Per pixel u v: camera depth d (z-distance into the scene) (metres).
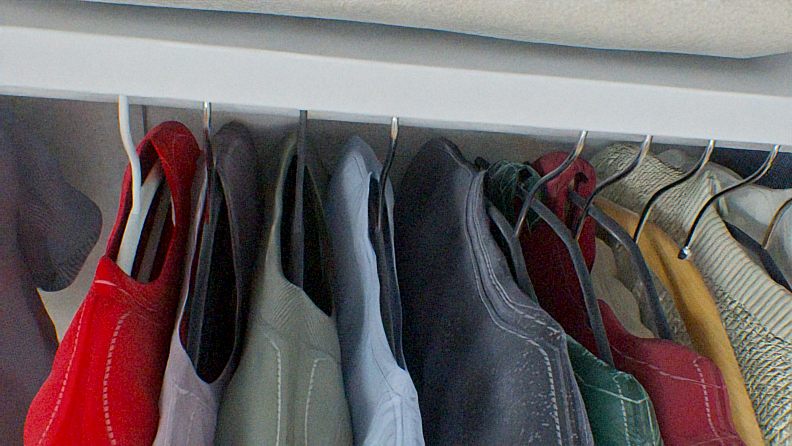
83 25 0.181
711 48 0.214
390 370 0.314
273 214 0.427
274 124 0.659
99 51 0.179
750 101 0.214
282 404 0.308
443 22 0.198
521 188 0.508
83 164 0.662
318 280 0.643
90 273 0.747
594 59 0.219
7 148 0.477
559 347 0.338
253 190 0.485
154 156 0.525
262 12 0.192
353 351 0.396
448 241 0.477
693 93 0.210
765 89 0.219
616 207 0.521
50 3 0.189
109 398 0.284
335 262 0.465
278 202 0.414
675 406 0.350
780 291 0.413
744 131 0.222
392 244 0.436
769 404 0.394
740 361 0.427
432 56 0.200
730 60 0.238
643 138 0.364
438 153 0.560
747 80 0.224
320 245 0.515
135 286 0.327
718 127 0.219
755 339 0.418
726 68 0.230
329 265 0.450
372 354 0.349
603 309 0.419
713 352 0.398
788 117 0.220
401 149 0.694
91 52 0.179
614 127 0.214
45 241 0.583
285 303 0.323
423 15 0.194
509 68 0.202
